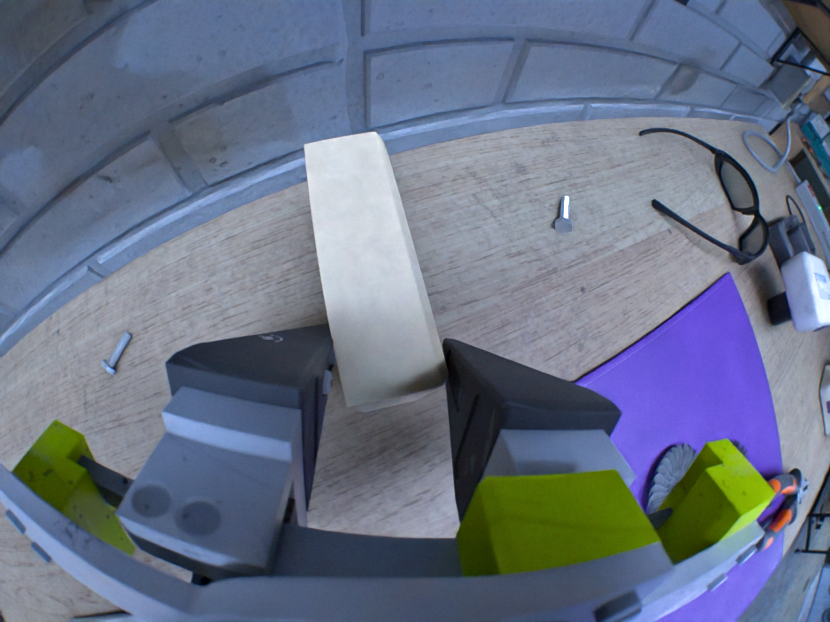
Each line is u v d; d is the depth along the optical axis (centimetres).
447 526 15.9
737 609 12.8
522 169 22.7
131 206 16.6
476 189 21.7
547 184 22.6
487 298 19.6
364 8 12.7
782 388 20.5
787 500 16.2
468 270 20.0
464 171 22.1
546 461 5.1
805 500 16.9
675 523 5.1
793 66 18.2
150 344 16.8
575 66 21.3
